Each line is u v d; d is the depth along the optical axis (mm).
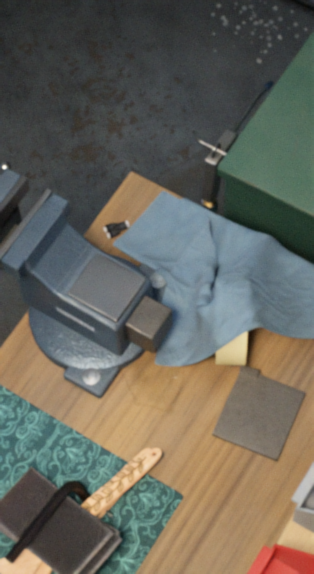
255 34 2994
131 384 1585
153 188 1720
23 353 1609
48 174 2822
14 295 2681
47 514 1452
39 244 1498
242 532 1492
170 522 1500
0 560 1469
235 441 1537
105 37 3001
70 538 1438
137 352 1588
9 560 1428
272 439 1537
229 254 1667
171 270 1642
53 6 3051
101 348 1585
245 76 2936
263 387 1570
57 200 1521
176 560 1478
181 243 1676
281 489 1515
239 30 3001
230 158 1756
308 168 1745
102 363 1579
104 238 1685
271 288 1582
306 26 3002
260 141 1769
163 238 1680
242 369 1569
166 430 1555
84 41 2997
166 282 1626
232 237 1678
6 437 1554
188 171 2816
